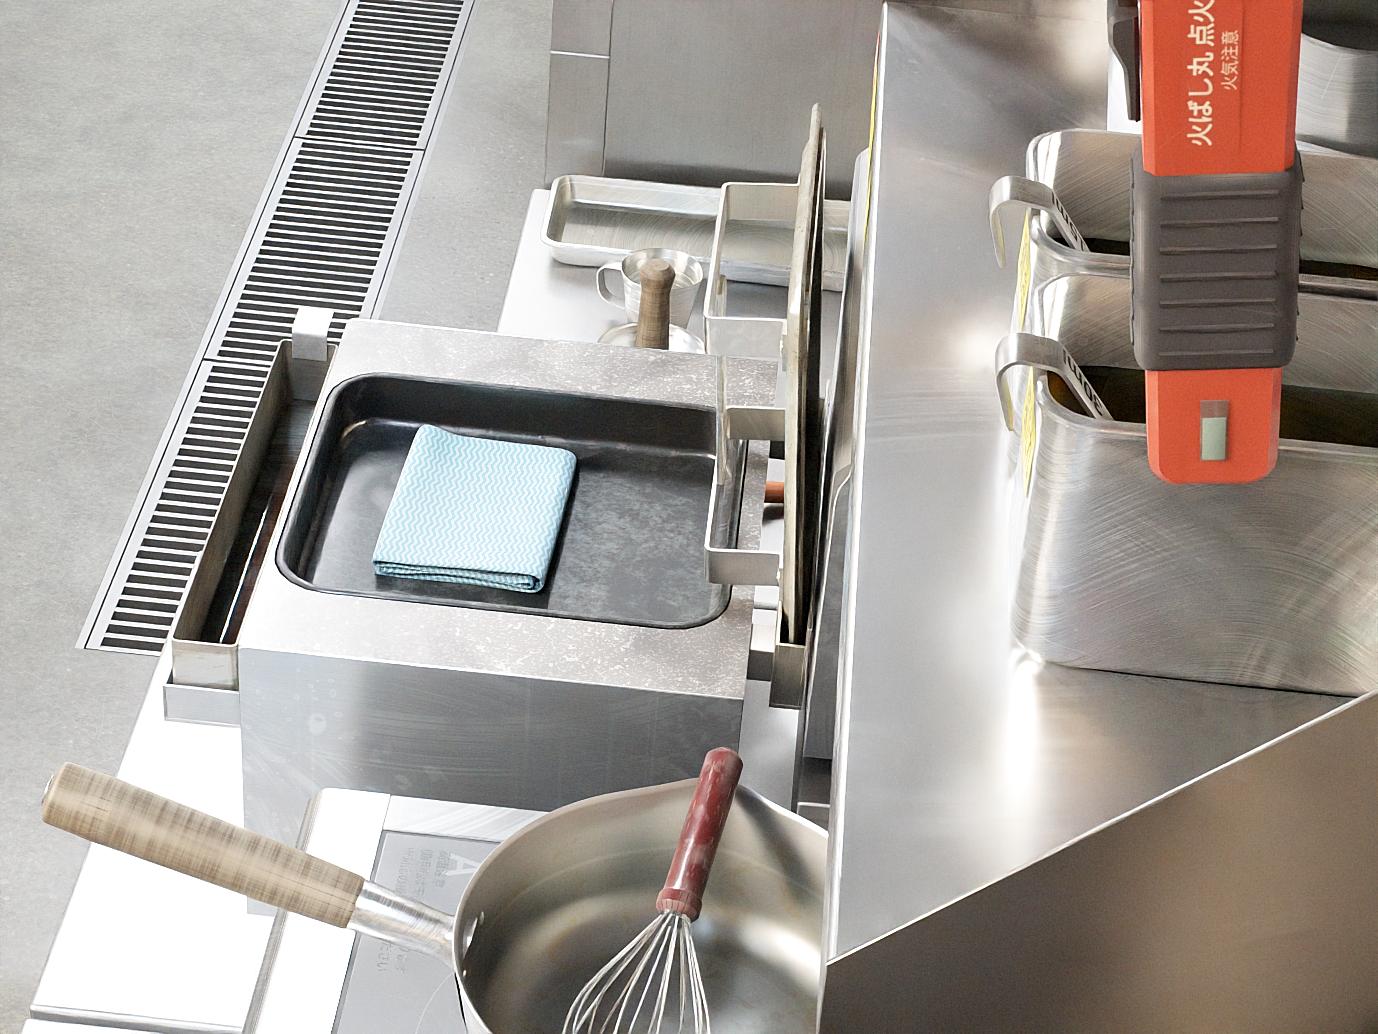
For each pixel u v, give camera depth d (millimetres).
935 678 846
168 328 3056
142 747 1783
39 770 2473
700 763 1531
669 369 1757
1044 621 843
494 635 1533
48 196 3263
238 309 3099
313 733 1542
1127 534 819
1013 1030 751
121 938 1647
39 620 2640
